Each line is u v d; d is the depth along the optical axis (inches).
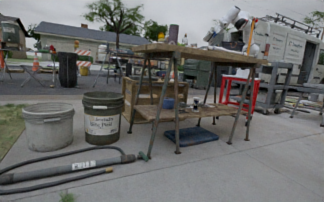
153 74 217.69
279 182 38.89
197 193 33.25
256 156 50.32
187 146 52.58
